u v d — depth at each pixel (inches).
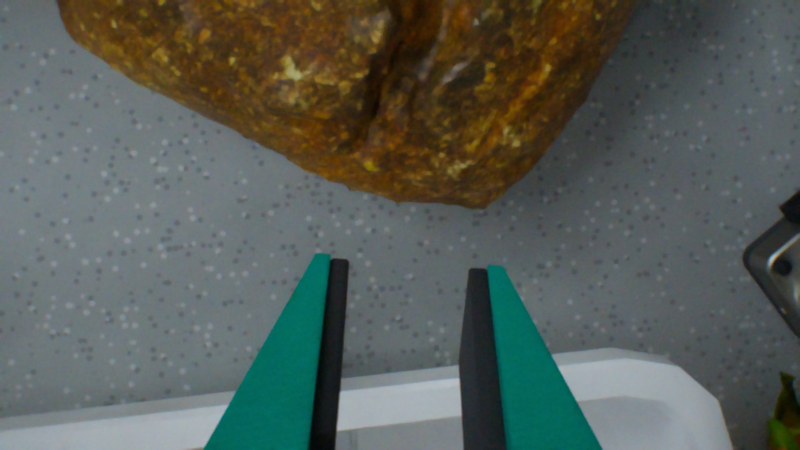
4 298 15.08
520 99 13.04
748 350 16.74
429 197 13.99
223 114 13.31
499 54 12.52
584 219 16.13
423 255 15.84
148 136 15.10
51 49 14.78
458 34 12.60
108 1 12.93
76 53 14.83
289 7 12.27
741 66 16.20
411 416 13.00
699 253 16.45
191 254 15.37
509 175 13.97
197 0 12.52
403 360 15.98
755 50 16.20
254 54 12.56
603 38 13.28
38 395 15.29
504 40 12.44
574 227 16.12
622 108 16.01
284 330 4.93
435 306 15.95
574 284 16.22
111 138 15.03
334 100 12.70
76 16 13.46
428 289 15.91
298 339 4.88
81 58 14.85
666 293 16.45
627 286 16.34
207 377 15.60
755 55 16.21
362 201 15.62
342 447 15.93
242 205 15.39
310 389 4.56
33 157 14.91
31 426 12.48
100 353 15.34
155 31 12.87
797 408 16.74
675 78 16.08
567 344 16.32
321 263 5.48
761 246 16.24
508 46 12.52
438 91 12.58
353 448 15.90
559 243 16.12
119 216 15.17
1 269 15.02
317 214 15.56
